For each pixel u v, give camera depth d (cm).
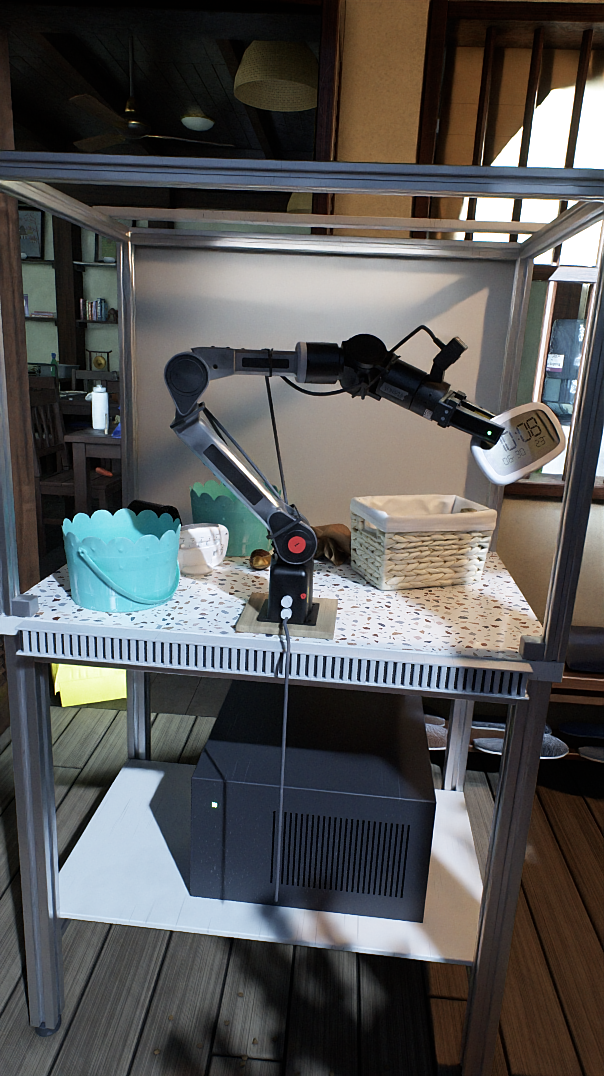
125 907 128.3
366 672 99.2
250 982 141.3
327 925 126.6
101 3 178.0
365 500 132.8
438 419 92.5
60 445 418.1
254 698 153.3
